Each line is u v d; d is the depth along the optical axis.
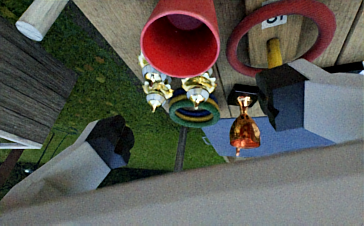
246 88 0.421
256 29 0.283
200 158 3.701
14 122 1.347
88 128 0.080
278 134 0.962
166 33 0.302
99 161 0.076
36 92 1.482
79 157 0.070
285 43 0.297
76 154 0.069
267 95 0.063
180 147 2.340
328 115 0.054
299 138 0.963
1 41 1.319
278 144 1.070
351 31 0.293
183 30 0.317
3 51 1.324
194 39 0.307
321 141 0.954
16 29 1.402
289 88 0.056
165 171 5.104
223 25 0.308
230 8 0.283
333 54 0.328
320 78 0.053
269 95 0.061
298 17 0.260
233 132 0.387
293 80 0.056
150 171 5.550
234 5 0.279
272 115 0.064
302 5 0.231
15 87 1.366
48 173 0.062
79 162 0.070
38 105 1.488
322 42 0.268
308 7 0.232
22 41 1.428
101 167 0.077
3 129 1.293
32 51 1.480
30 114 1.436
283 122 0.063
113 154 0.076
